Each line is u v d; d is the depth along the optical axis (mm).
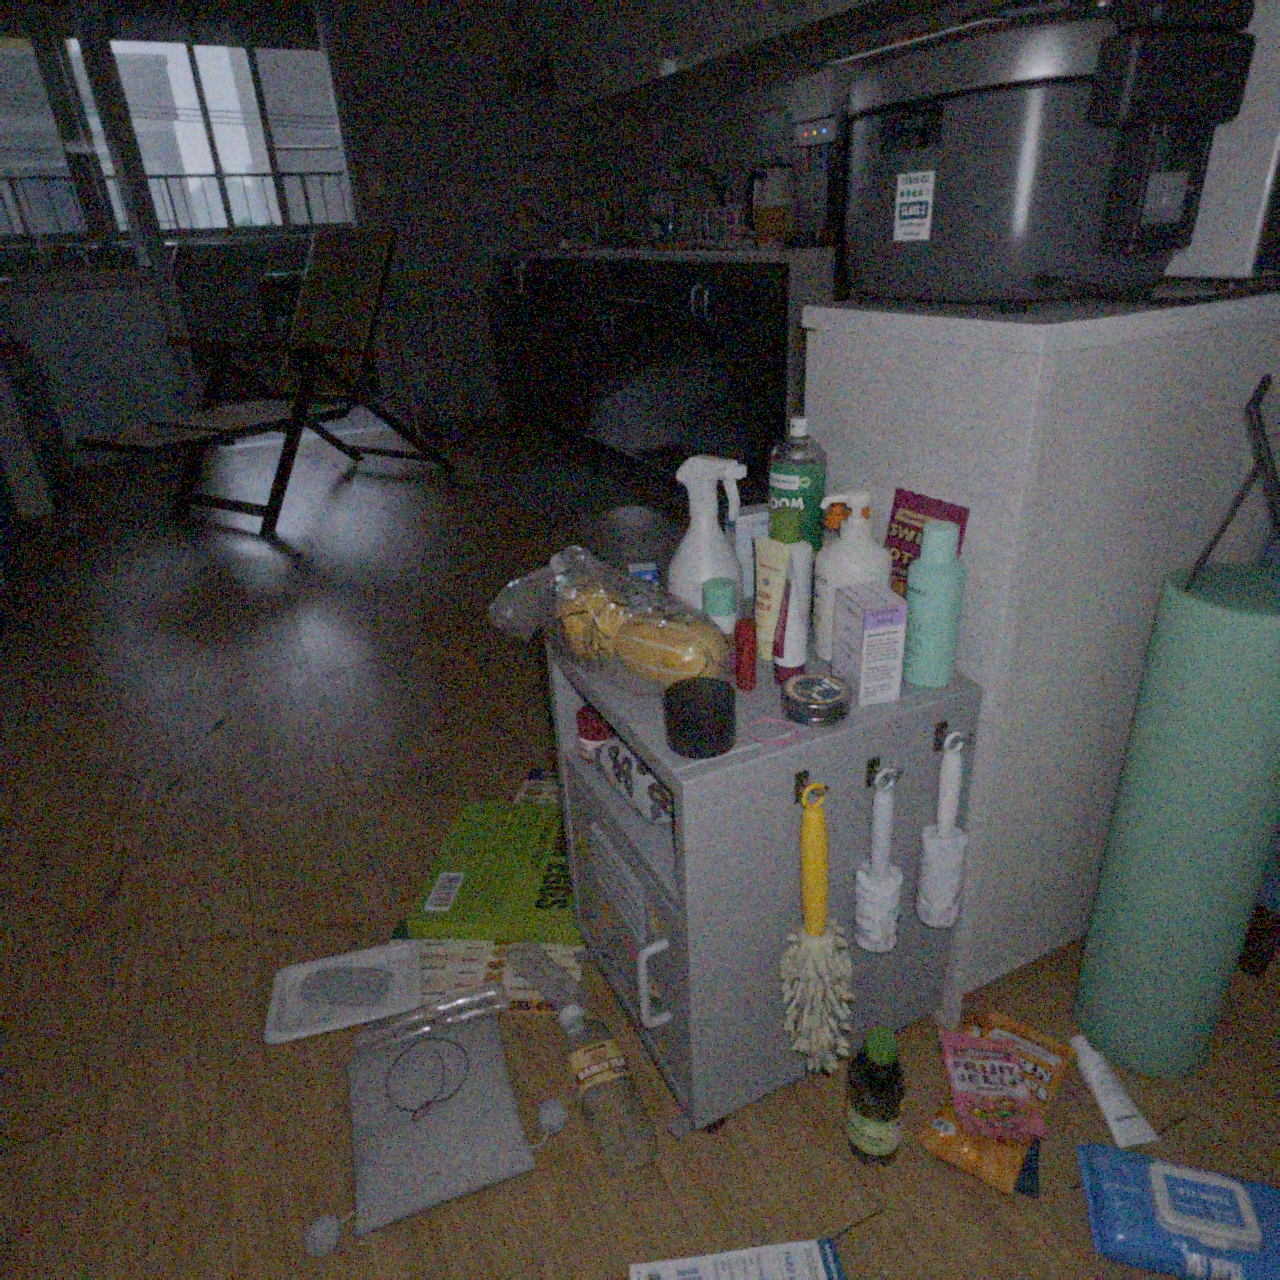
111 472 4217
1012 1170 931
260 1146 1031
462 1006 1196
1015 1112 981
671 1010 946
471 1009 1192
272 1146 1030
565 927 1276
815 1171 971
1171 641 875
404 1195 923
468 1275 893
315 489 3755
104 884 1471
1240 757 862
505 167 4648
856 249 975
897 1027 1061
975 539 891
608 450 3964
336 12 4109
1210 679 848
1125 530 915
